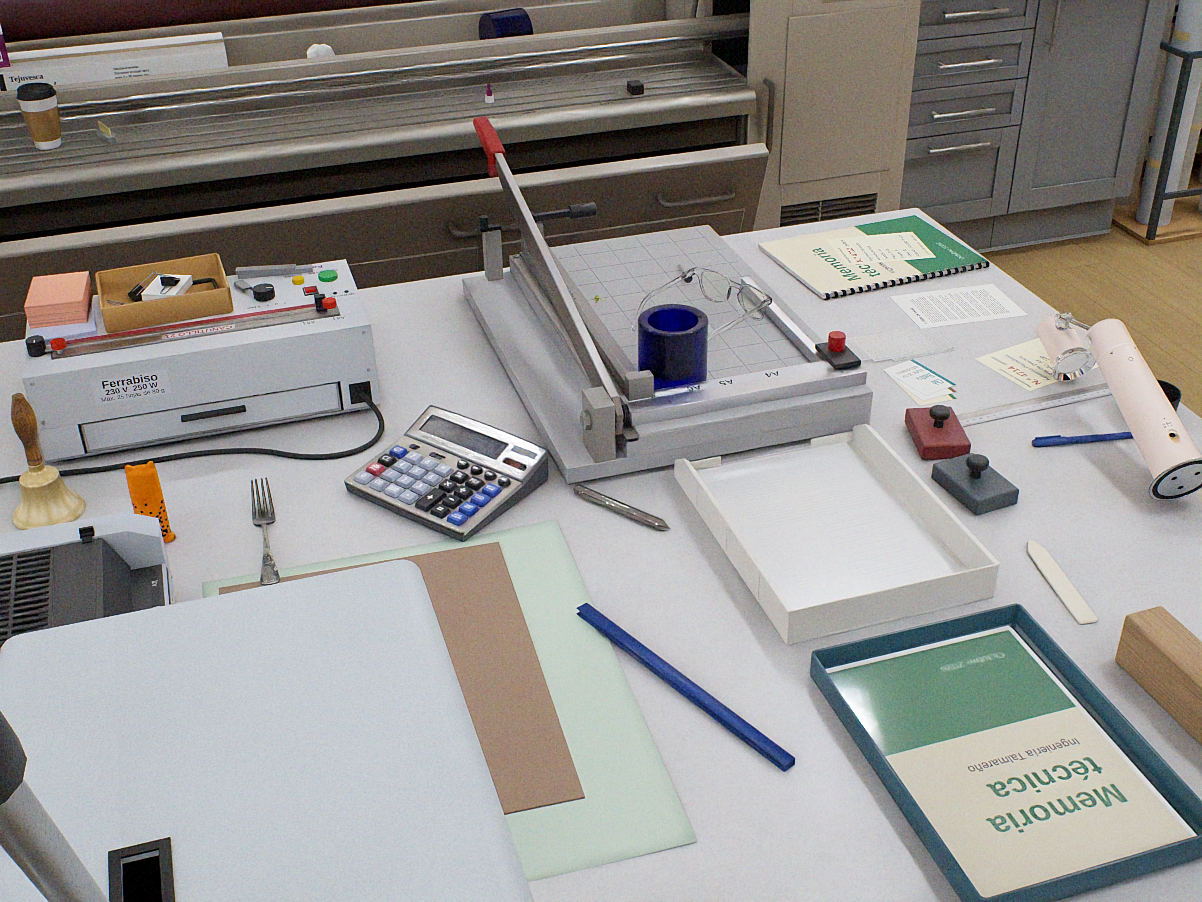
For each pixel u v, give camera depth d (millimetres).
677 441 1646
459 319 2018
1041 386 1822
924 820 1152
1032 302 2035
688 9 2885
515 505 1607
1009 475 1643
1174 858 1133
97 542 1367
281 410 1750
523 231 1897
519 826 1190
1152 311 3977
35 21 2648
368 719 649
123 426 1694
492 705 1316
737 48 2986
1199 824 1167
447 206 2437
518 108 2553
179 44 2654
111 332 1714
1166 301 4031
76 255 2278
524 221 1880
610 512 1592
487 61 2670
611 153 2688
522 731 1286
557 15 2947
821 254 2174
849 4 2639
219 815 599
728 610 1436
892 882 1132
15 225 2408
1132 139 4217
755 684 1339
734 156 2555
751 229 2714
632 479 1650
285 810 601
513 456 1630
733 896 1123
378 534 1563
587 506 1603
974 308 2020
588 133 2560
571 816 1199
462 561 1512
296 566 1514
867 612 1398
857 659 1359
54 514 1581
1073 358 1807
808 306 2035
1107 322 1669
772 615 1410
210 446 1730
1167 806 1184
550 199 2497
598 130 2563
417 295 2089
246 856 579
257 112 2561
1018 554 1510
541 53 2695
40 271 2281
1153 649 1294
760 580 1426
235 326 1721
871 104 2763
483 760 633
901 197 4076
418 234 2467
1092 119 4143
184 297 1724
